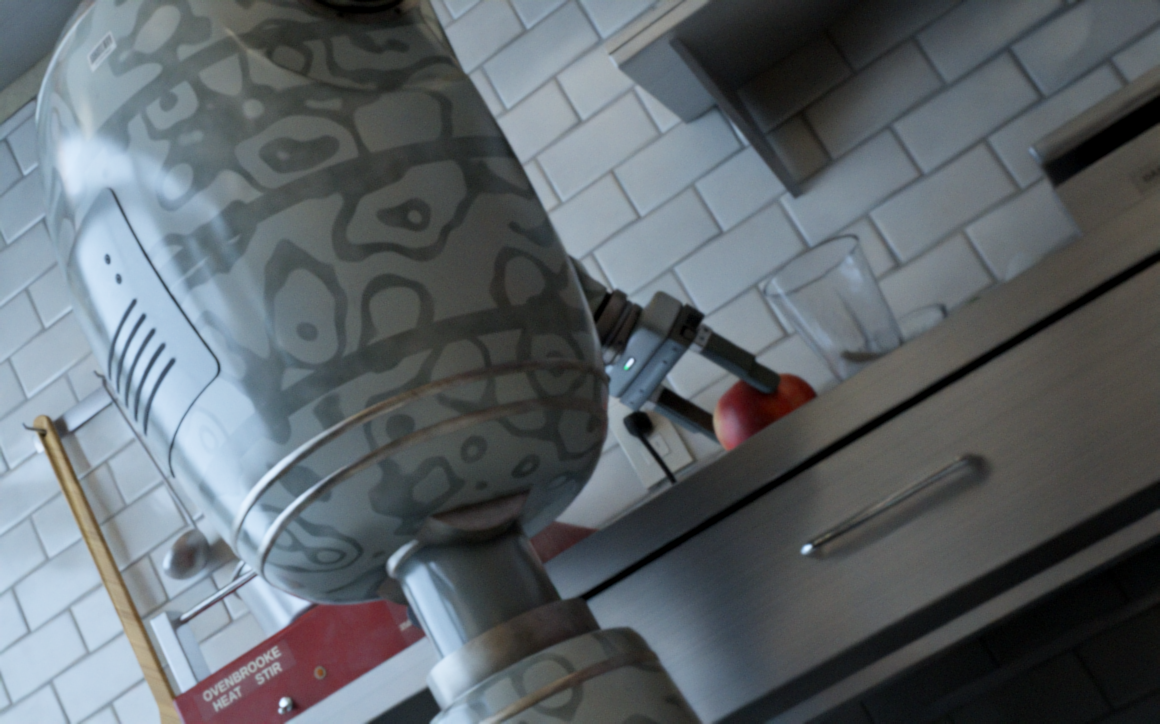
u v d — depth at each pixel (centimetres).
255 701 207.1
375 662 200.8
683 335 169.8
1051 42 223.0
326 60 135.1
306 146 130.9
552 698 126.7
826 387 230.3
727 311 237.1
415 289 129.2
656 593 161.6
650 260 242.7
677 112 237.5
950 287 224.8
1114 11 220.2
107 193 137.7
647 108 245.7
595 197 247.4
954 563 150.5
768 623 156.8
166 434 140.4
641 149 245.4
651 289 242.2
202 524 269.7
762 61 235.3
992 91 225.4
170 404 137.7
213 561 268.1
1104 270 147.6
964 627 152.0
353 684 173.5
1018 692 215.8
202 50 134.6
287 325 129.7
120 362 142.0
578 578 164.5
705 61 228.1
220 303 131.9
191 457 138.9
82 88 141.0
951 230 225.6
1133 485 145.2
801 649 155.3
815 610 155.2
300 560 135.8
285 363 129.9
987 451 150.4
